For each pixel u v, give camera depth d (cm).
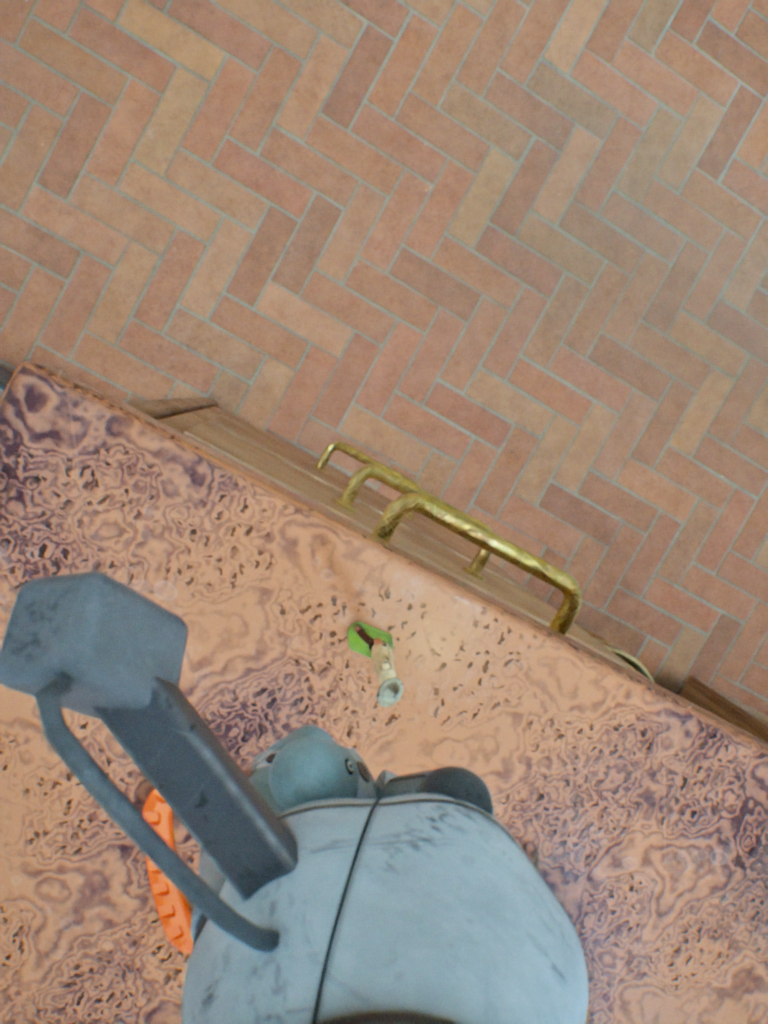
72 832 34.4
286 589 34.3
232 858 13.4
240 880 13.5
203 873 18.2
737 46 126.0
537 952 13.2
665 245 129.0
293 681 34.9
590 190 125.8
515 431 129.8
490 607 36.0
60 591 12.3
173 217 117.1
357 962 11.9
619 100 124.4
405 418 126.7
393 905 12.8
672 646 140.0
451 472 129.1
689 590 138.8
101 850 34.8
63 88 112.3
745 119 128.0
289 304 121.4
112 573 33.1
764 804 39.6
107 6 111.6
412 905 12.8
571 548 134.3
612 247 127.7
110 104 113.6
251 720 34.9
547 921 14.0
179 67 114.2
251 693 34.7
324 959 12.0
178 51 113.9
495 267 125.4
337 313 122.7
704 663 141.4
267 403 123.1
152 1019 36.3
